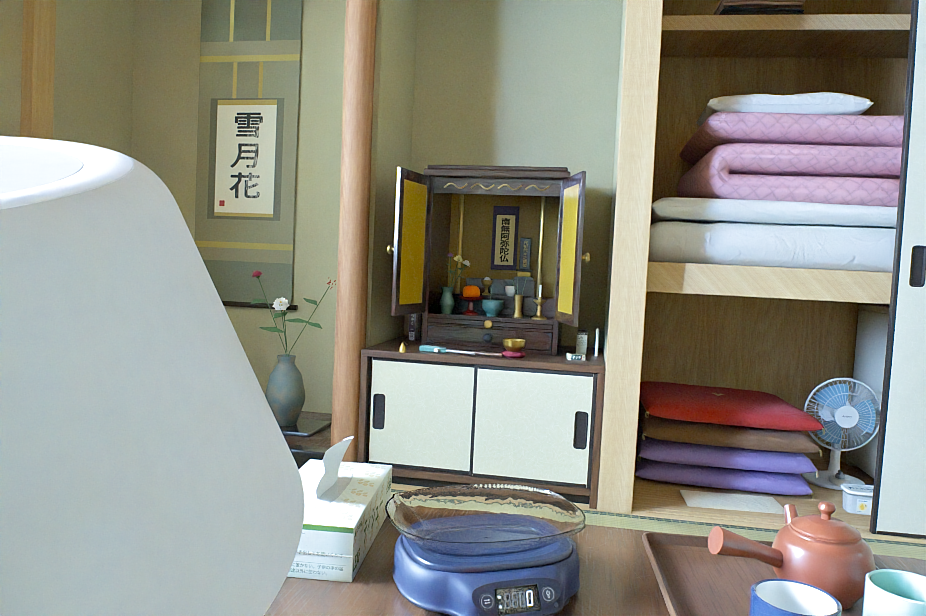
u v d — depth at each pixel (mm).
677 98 2919
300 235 2922
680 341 2969
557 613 683
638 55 2054
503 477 2214
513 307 2531
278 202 2919
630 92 2064
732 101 2253
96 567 141
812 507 2260
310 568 732
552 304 2503
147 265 161
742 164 2187
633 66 2058
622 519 2081
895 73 2754
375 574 751
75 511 139
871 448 2586
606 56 2600
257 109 2916
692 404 2410
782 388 2900
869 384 2643
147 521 151
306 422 2694
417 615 667
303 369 2951
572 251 2140
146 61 3017
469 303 2490
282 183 2911
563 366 2158
